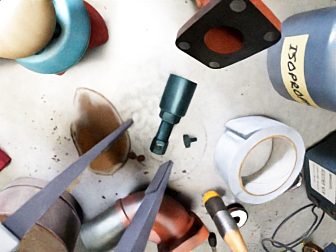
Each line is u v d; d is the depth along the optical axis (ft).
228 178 0.708
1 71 0.564
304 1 0.680
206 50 0.589
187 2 0.613
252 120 0.740
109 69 0.639
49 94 0.625
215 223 0.729
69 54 0.402
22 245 0.559
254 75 0.749
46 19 0.277
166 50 0.654
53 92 0.626
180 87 0.596
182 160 0.816
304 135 0.908
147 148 0.765
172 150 0.790
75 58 0.428
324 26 0.469
